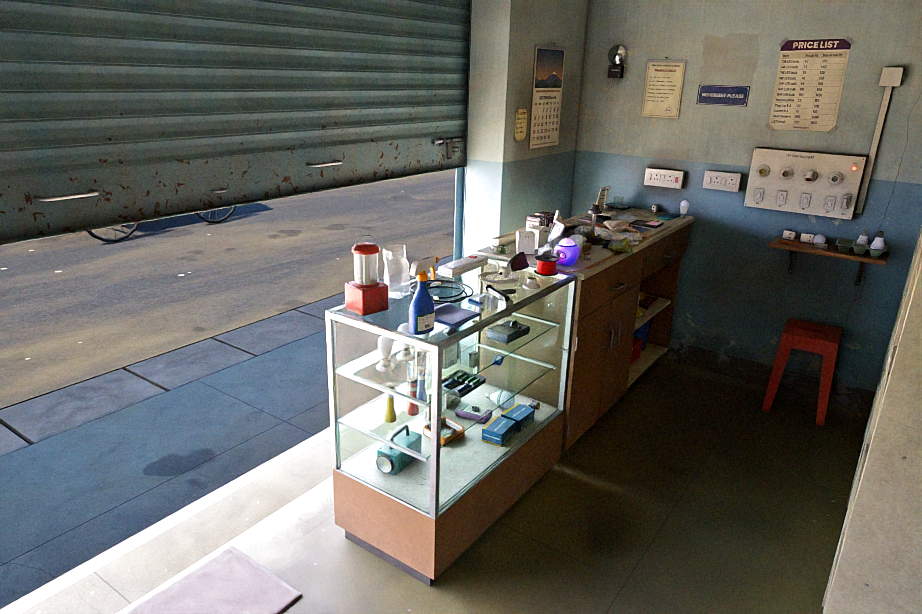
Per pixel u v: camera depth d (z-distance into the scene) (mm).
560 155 3828
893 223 3142
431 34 3066
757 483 2805
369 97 2829
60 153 1875
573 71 3731
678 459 2960
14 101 1758
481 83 3280
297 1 2413
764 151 3343
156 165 2106
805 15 3129
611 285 2865
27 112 1787
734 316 3693
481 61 3248
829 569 2327
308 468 2811
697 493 2724
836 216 3232
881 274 3225
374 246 2032
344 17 2618
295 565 2266
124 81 1978
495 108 3271
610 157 3872
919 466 1299
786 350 3290
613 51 3653
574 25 3623
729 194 3538
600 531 2479
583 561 2325
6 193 1781
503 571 2267
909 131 3014
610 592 2190
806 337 3229
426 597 2146
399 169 3078
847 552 1424
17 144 1781
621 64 3692
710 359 3839
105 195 1996
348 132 2771
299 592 2139
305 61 2509
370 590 2167
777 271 3499
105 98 1943
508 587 2197
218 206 2306
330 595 2142
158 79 2061
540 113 3516
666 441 3103
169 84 2091
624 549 2390
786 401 3525
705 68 3444
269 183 2484
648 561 2335
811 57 3158
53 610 2058
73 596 2112
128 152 2034
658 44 3549
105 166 1979
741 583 2249
